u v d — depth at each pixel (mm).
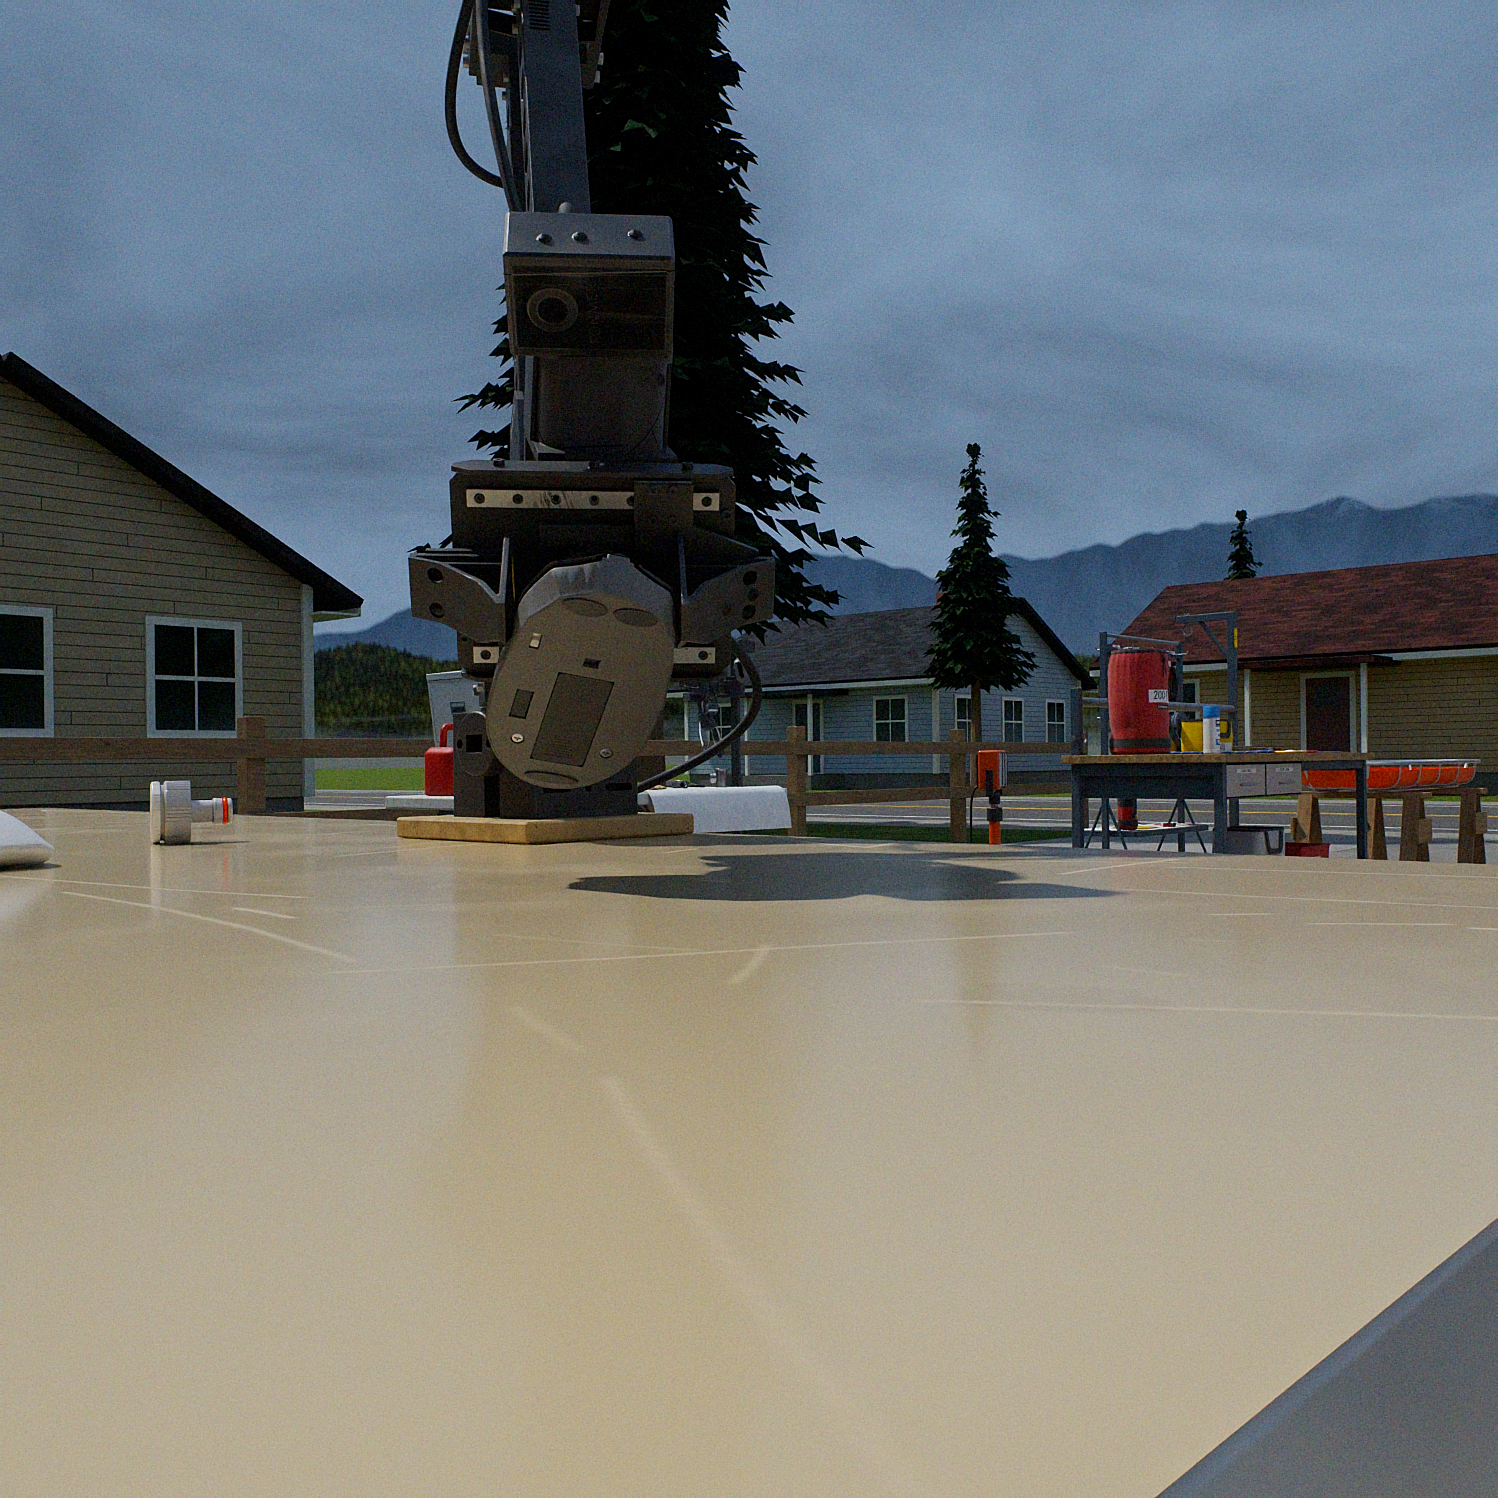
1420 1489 124
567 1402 102
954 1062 214
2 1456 96
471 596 521
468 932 385
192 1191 154
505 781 851
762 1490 90
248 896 500
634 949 346
